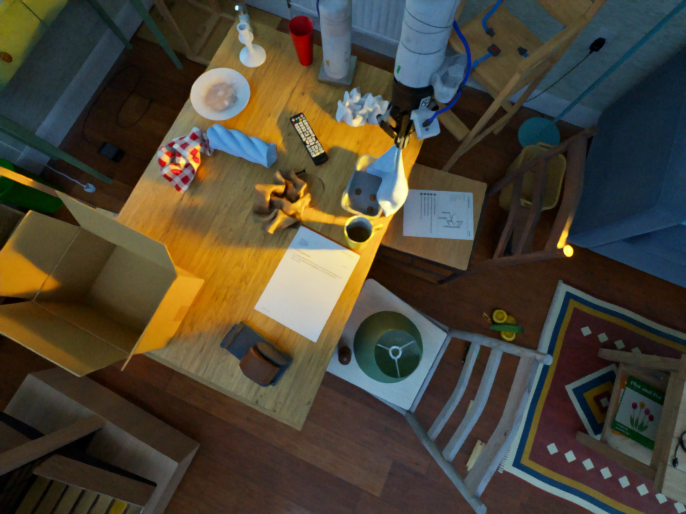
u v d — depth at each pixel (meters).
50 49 1.513
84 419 1.167
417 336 0.961
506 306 1.530
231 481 1.386
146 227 0.836
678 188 1.009
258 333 0.762
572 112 1.655
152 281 0.800
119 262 0.810
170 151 0.843
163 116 1.743
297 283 0.804
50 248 0.663
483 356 1.484
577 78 1.490
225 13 1.841
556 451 1.399
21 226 0.604
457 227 1.124
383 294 1.097
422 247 1.111
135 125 1.733
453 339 1.501
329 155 0.874
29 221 0.613
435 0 0.332
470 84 1.758
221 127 0.813
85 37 1.633
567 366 1.468
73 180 1.667
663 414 1.117
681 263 1.208
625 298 1.534
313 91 0.915
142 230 0.835
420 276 1.561
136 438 1.205
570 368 1.467
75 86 1.671
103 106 1.757
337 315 0.788
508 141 1.702
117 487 0.995
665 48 1.235
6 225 1.624
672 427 1.047
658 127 1.132
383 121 0.510
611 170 1.293
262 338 0.758
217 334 0.781
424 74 0.409
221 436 1.422
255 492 1.377
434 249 1.109
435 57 0.390
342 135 0.886
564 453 1.397
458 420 1.430
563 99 1.617
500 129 1.653
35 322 0.611
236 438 1.420
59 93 1.624
